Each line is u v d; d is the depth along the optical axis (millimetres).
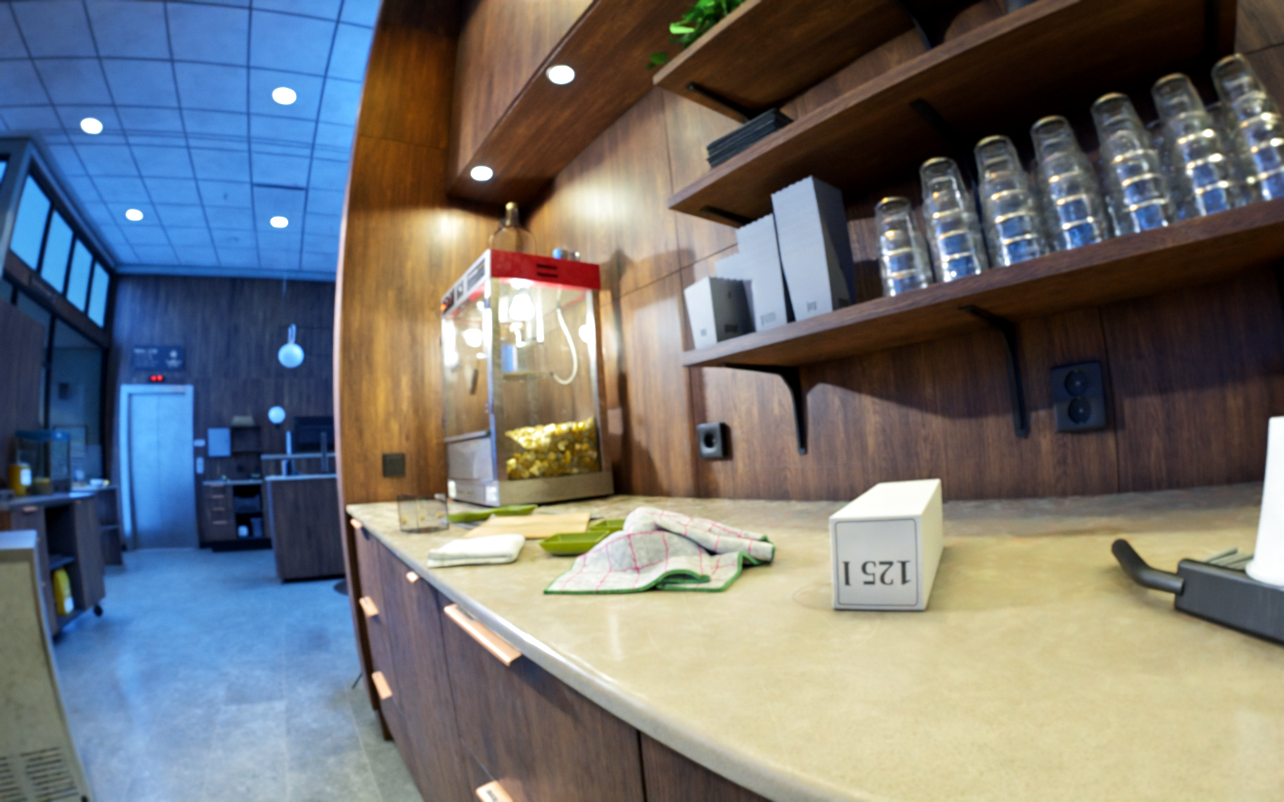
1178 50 399
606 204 1696
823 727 216
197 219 4446
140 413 5072
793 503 1061
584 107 1559
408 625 912
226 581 3818
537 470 1439
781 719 231
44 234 2846
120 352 4881
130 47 2003
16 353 2023
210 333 5730
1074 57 480
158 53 2176
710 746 221
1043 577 353
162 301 5305
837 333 746
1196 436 494
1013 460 732
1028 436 713
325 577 4179
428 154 1994
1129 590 272
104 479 4588
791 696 254
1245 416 432
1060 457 668
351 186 1786
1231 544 273
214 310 5783
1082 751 139
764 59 947
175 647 2139
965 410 803
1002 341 718
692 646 347
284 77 2890
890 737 195
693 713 248
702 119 1319
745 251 896
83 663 1607
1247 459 427
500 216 2177
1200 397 490
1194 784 91
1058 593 311
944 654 267
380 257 1841
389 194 1880
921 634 305
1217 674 140
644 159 1528
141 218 4034
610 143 1681
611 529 824
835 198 812
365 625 1633
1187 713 128
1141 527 404
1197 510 394
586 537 778
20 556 770
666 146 1443
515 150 1769
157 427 5212
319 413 6610
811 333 736
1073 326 651
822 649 312
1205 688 136
